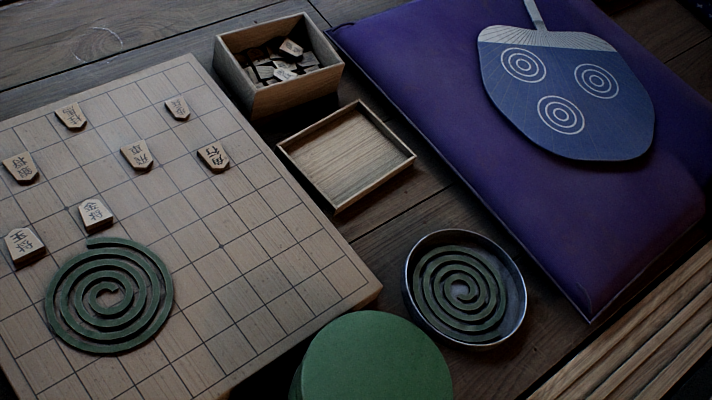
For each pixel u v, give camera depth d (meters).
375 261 0.745
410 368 0.604
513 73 0.883
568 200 0.800
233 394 0.624
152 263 0.650
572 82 0.899
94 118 0.723
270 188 0.729
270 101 0.797
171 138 0.733
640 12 1.130
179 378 0.598
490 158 0.807
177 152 0.725
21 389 0.563
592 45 0.958
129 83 0.760
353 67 0.899
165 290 0.639
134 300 0.626
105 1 0.856
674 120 0.909
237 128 0.762
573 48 0.944
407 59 0.857
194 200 0.699
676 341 0.788
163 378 0.595
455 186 0.830
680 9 1.164
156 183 0.699
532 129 0.827
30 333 0.588
